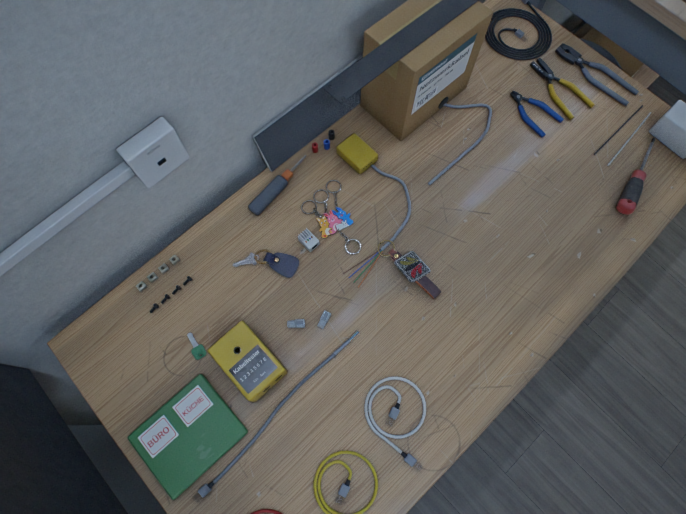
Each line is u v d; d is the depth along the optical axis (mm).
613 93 967
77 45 492
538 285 839
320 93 890
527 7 1061
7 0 410
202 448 738
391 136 944
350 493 728
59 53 484
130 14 510
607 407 1508
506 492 1426
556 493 1424
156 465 730
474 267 851
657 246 1695
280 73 779
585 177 912
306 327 816
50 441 748
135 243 835
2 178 542
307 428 760
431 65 776
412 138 942
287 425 762
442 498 1423
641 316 1608
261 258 859
